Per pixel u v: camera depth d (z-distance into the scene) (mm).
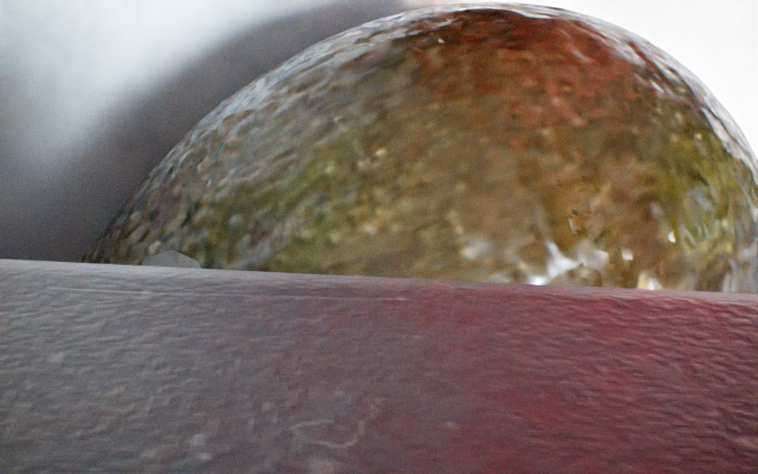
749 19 178
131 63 150
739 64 180
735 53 179
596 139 106
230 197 110
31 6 144
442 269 102
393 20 122
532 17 118
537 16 118
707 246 108
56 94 148
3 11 143
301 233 105
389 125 107
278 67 124
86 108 149
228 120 118
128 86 150
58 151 150
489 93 108
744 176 114
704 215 108
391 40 116
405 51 113
